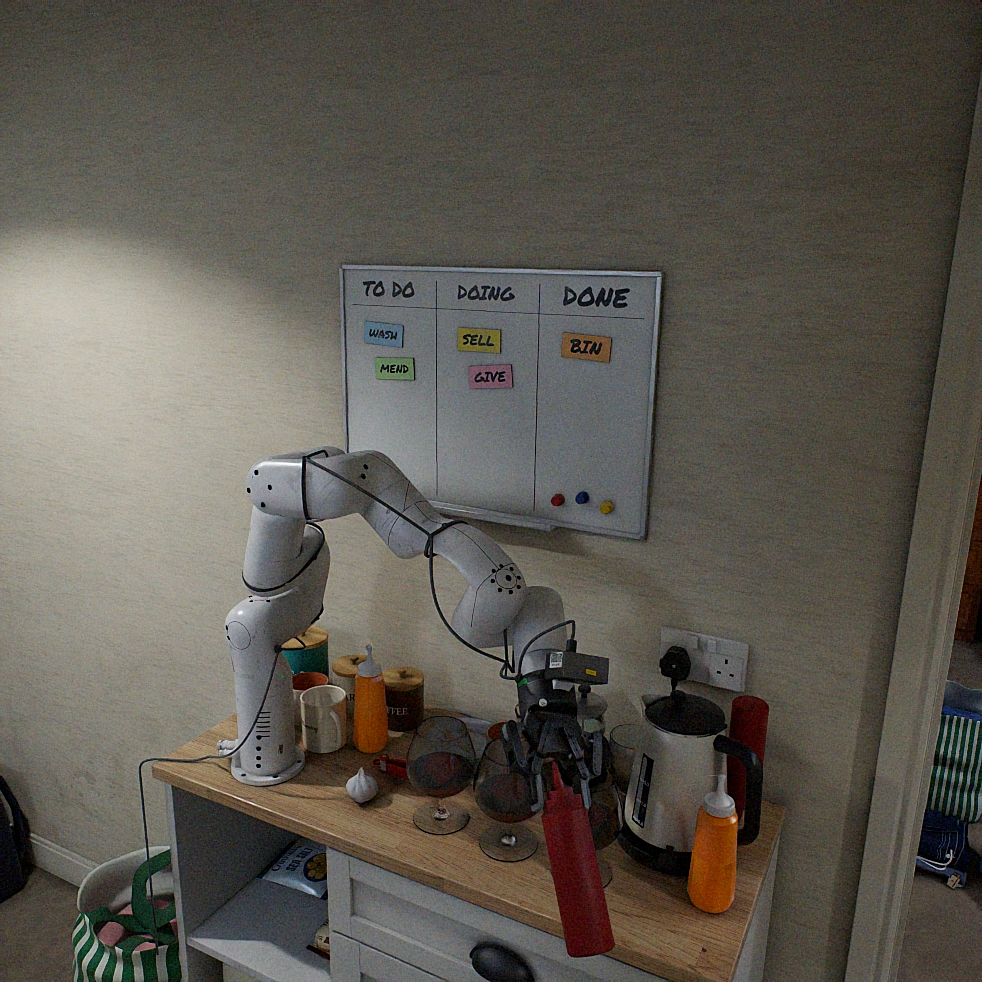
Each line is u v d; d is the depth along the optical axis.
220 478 1.897
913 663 1.292
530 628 1.158
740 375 1.334
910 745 1.324
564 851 1.000
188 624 2.052
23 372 2.126
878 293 1.222
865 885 1.403
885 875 1.384
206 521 1.946
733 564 1.406
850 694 1.365
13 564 2.323
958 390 1.186
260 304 1.738
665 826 1.267
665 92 1.294
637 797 1.298
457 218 1.496
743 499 1.375
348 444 1.704
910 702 1.307
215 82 1.668
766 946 1.532
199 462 1.915
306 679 1.696
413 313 1.569
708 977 1.088
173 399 1.909
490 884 1.242
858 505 1.297
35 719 2.439
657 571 1.470
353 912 1.376
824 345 1.269
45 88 1.880
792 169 1.237
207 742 1.591
